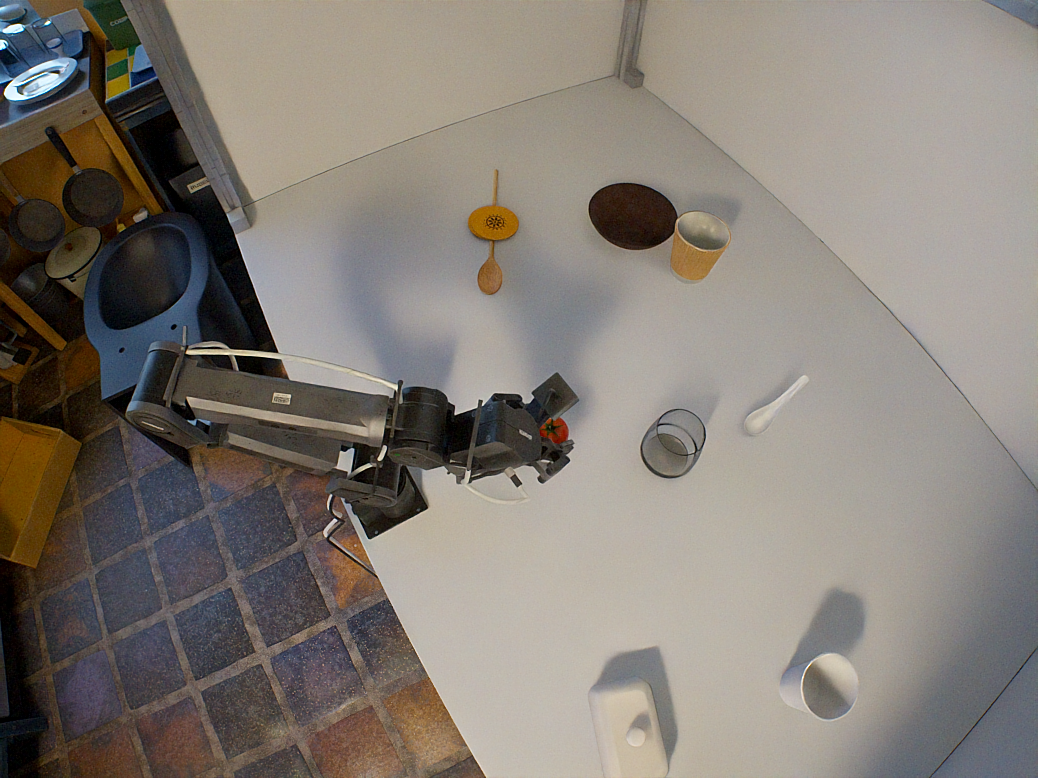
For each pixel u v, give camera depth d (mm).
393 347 947
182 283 1684
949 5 620
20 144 1320
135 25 678
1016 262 713
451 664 707
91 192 1577
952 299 860
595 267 1039
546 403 627
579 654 715
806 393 914
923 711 654
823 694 659
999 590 735
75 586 1528
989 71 619
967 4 601
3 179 1338
